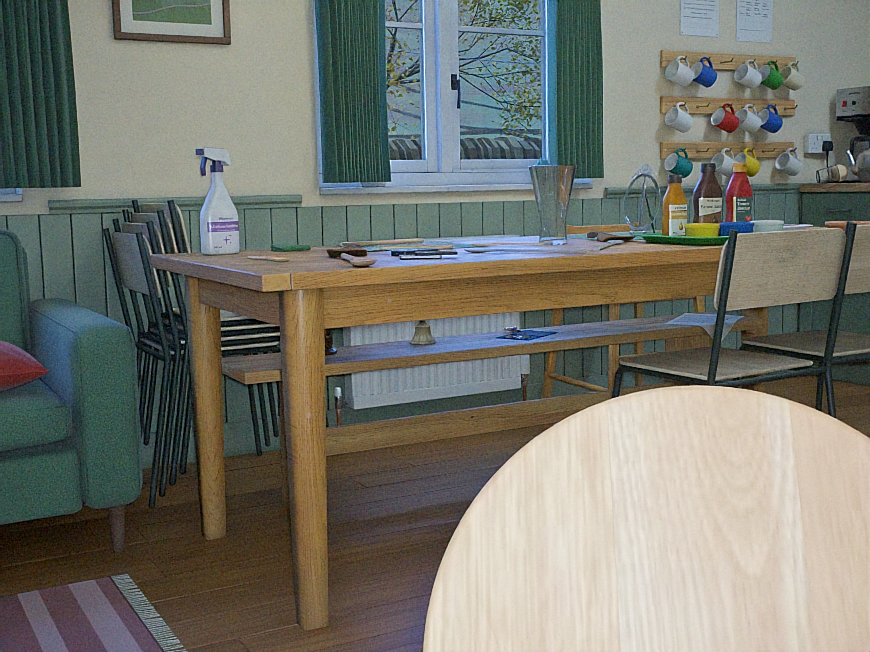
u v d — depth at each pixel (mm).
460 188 4070
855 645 732
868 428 3971
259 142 3694
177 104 3545
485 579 798
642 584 773
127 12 3429
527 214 4250
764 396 799
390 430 3163
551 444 820
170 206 3071
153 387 3534
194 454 3680
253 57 3653
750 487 779
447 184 4217
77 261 3435
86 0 3374
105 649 2170
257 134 3688
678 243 2771
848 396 4565
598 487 802
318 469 2221
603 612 773
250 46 3644
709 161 4691
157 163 3533
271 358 3020
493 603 791
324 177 3790
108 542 2850
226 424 3727
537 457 819
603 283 2541
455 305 2350
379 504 3145
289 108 3734
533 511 806
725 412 800
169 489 3351
